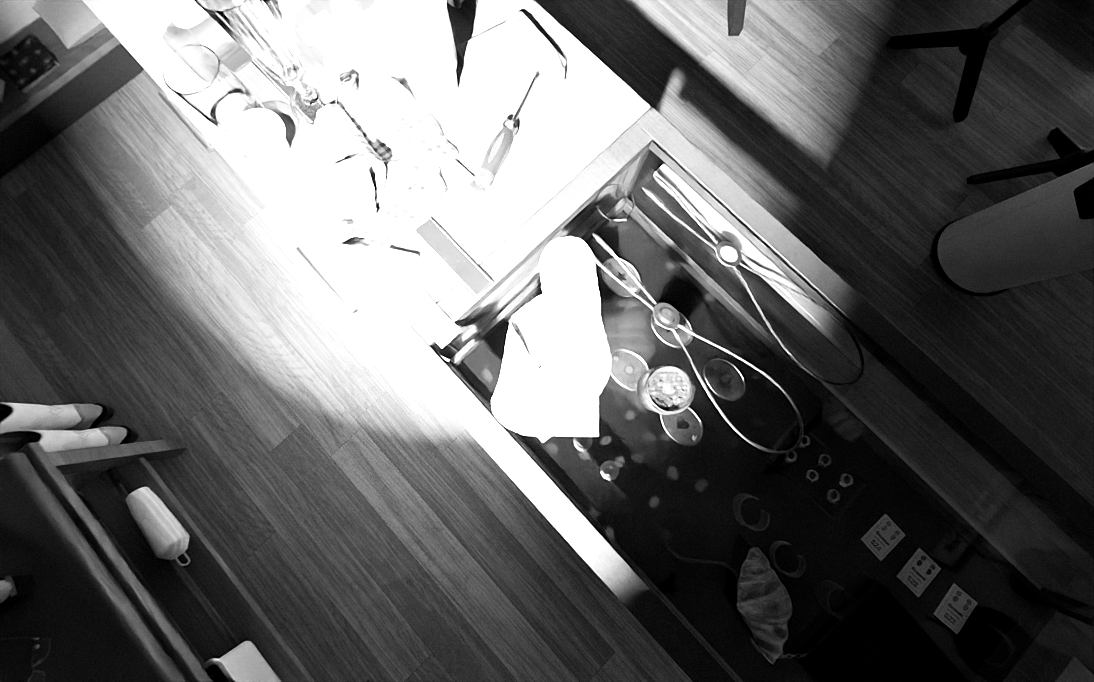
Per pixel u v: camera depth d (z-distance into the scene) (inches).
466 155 23.62
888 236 59.97
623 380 29.95
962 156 61.94
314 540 53.66
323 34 24.93
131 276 59.44
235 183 61.69
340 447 55.52
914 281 58.88
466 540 53.59
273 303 58.73
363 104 24.02
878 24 65.62
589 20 65.94
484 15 25.09
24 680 34.77
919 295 58.56
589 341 21.71
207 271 59.52
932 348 57.34
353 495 54.53
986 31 57.68
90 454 44.13
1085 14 65.77
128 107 63.78
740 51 64.94
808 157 62.01
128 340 57.96
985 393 56.33
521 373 21.20
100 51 58.54
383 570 53.05
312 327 58.15
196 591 47.36
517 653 51.46
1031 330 57.69
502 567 53.05
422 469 55.02
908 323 57.92
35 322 58.42
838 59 64.65
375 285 21.95
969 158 61.88
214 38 21.87
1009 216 49.96
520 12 24.01
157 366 57.36
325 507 54.30
